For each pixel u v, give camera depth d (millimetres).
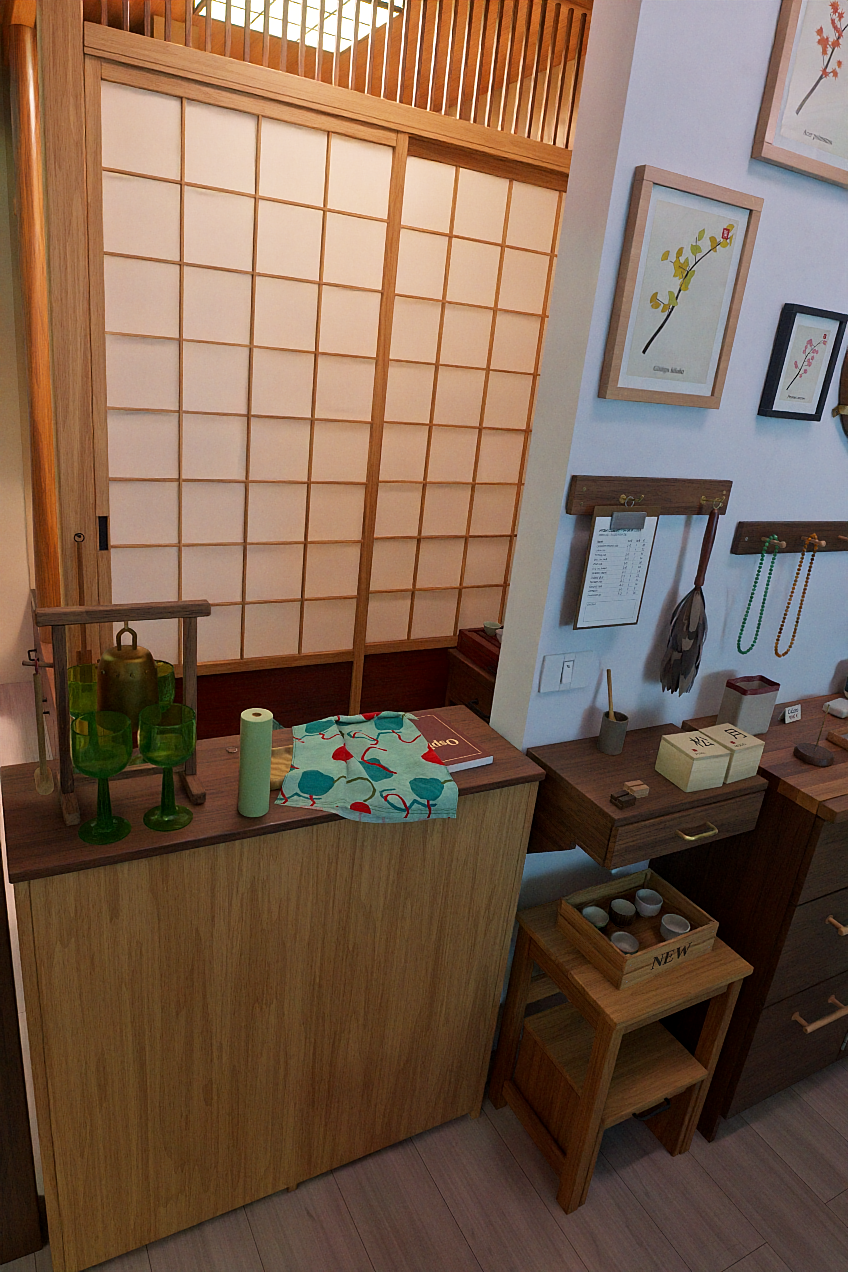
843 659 2039
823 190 1466
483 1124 1817
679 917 1669
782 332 1520
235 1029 1386
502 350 2458
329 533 2357
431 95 2064
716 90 1285
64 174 1723
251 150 1907
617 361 1351
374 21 1938
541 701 1578
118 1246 1437
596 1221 1630
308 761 1438
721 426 1550
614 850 1405
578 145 1318
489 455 2568
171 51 1735
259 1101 1477
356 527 2392
